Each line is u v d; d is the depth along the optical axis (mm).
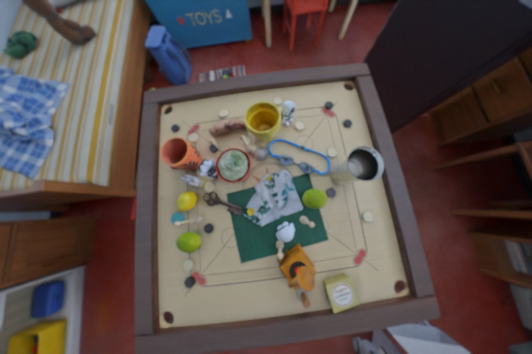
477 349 878
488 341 885
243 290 394
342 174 364
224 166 376
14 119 678
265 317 380
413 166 1123
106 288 990
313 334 352
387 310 358
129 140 896
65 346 862
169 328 373
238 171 379
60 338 847
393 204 412
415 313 355
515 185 1079
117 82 869
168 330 367
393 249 407
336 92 507
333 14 1447
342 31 1300
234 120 447
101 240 1055
